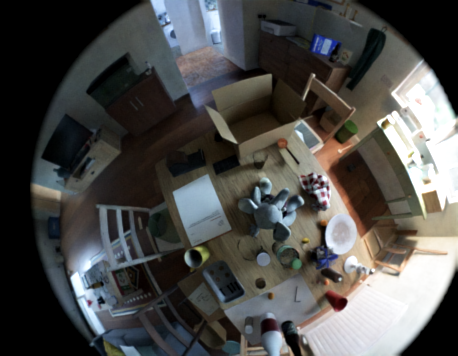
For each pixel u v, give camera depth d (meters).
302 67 1.087
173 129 1.575
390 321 0.413
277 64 1.365
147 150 1.518
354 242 0.526
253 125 0.675
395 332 0.314
